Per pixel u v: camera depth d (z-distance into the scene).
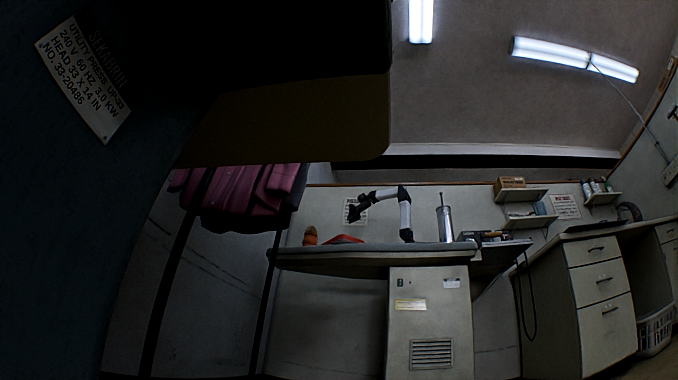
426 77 2.676
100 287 0.112
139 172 0.158
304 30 0.195
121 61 0.128
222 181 0.705
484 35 2.123
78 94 0.096
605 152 2.882
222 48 0.209
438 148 3.454
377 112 0.405
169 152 0.191
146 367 0.330
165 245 0.789
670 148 0.818
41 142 0.074
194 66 0.214
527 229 1.723
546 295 1.055
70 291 0.087
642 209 1.195
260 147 0.500
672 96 0.696
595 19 1.477
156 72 0.166
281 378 1.362
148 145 0.166
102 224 0.122
